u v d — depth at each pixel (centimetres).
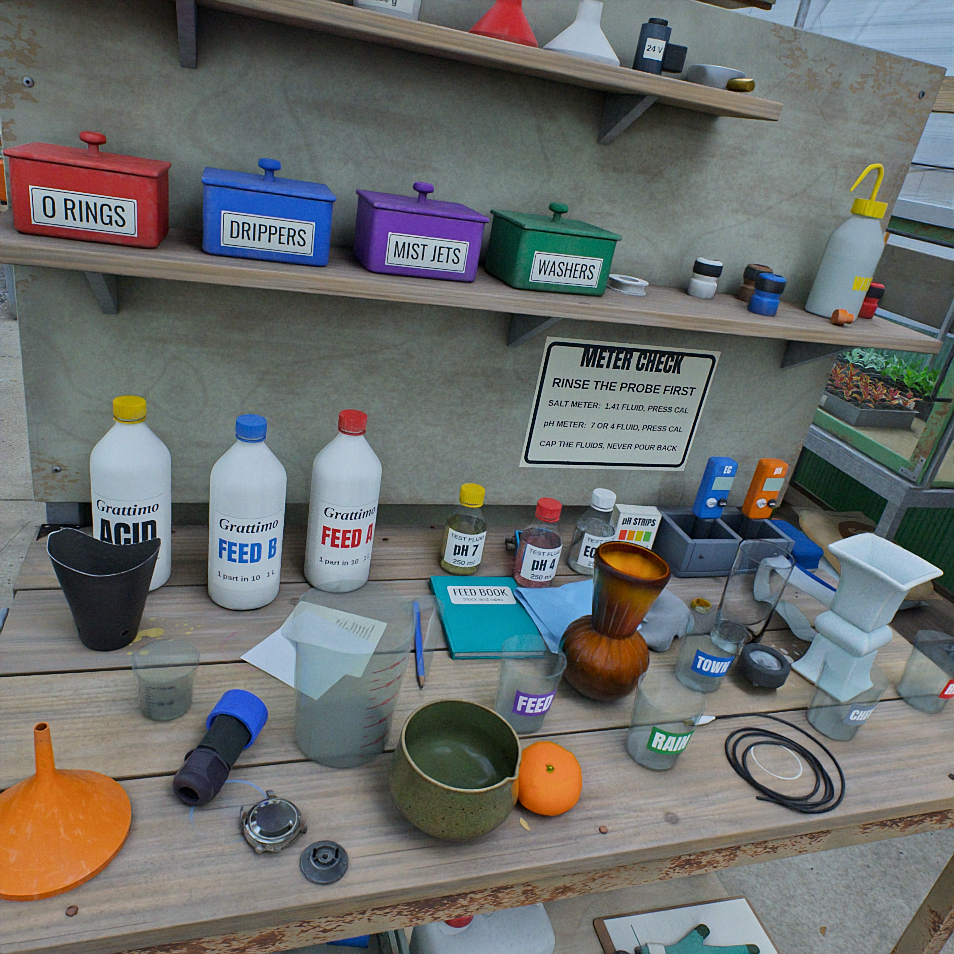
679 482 128.5
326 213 79.8
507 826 70.4
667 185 103.8
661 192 104.0
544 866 67.5
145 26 79.3
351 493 92.1
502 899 68.7
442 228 84.1
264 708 73.2
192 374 96.9
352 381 103.5
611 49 85.5
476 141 94.0
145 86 81.6
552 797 70.0
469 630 94.2
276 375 100.1
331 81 86.5
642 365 115.7
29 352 90.2
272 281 77.5
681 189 104.7
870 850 185.4
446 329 104.0
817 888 172.9
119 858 61.3
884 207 103.6
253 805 67.8
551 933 108.3
